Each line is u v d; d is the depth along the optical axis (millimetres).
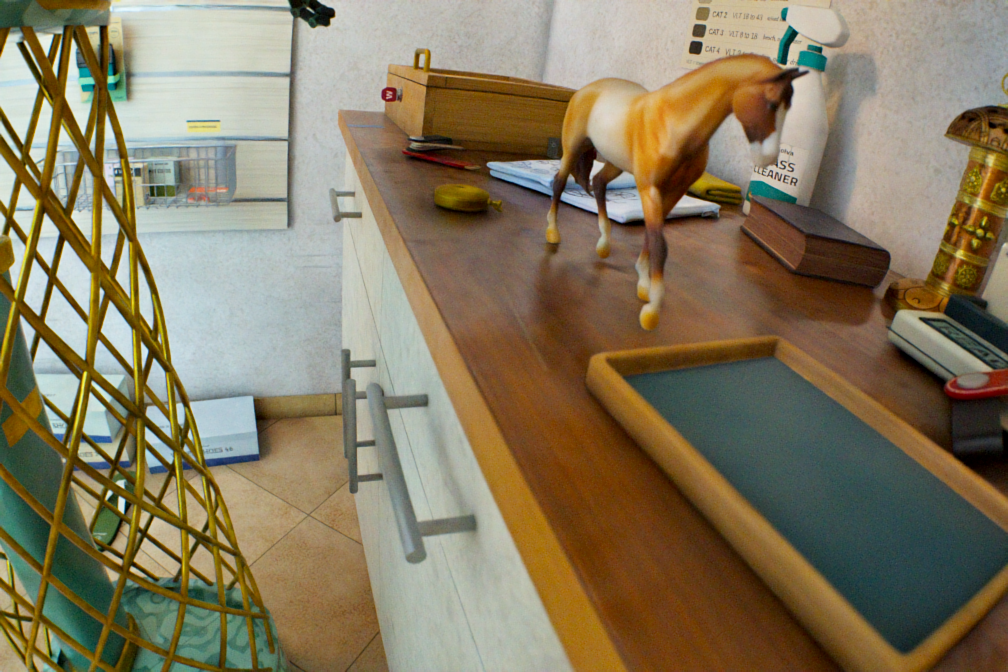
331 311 1518
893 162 545
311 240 1407
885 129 549
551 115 791
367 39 1220
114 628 496
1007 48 399
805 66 559
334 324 1539
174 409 557
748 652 136
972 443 216
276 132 1235
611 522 177
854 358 322
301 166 1311
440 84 719
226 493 1307
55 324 1246
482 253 388
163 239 1266
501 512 213
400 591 643
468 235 420
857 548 167
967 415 237
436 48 1283
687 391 246
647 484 196
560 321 307
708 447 210
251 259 1373
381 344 656
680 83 283
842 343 341
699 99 270
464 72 1066
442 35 1272
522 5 1296
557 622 167
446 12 1248
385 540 741
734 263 461
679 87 281
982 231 373
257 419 1584
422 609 509
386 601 800
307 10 551
